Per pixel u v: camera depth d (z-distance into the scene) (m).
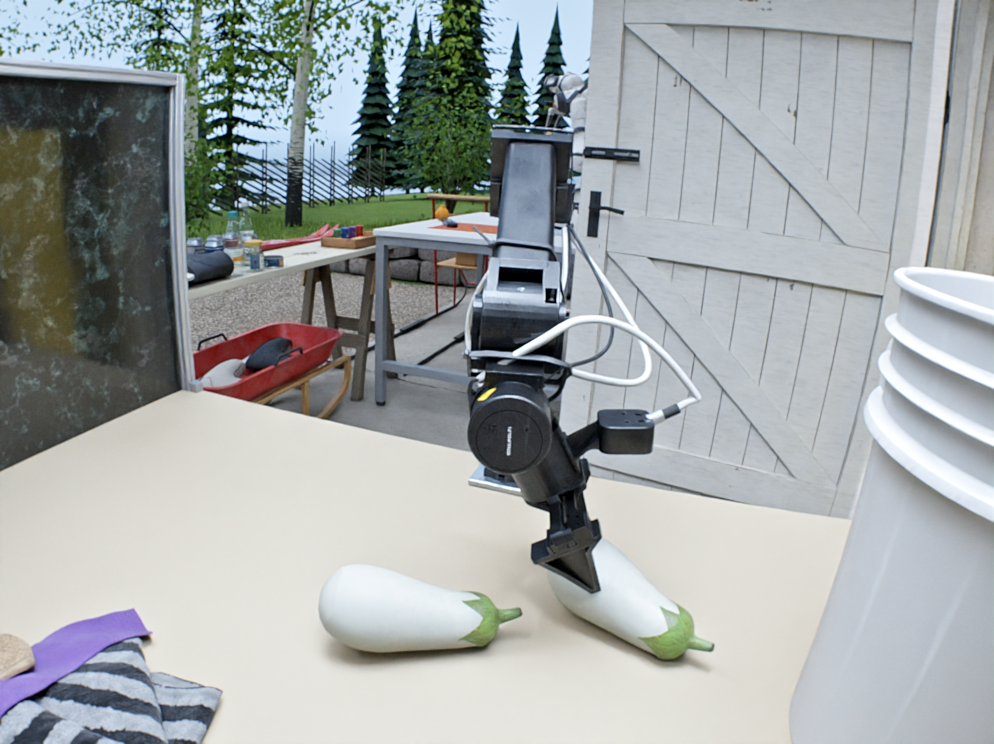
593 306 2.121
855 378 1.756
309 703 0.444
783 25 1.592
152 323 0.979
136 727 0.353
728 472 2.011
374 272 2.883
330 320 3.242
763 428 1.921
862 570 0.352
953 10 1.337
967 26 1.368
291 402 2.879
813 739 0.372
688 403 0.522
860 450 1.769
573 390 2.234
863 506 0.371
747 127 1.731
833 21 1.515
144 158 0.897
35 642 0.442
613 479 2.263
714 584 0.623
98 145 0.803
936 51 1.390
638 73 1.873
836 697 0.354
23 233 0.709
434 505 0.764
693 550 0.687
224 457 0.840
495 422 0.448
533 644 0.534
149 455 0.820
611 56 1.878
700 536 0.716
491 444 0.453
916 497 0.302
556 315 0.485
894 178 1.565
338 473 0.825
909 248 1.570
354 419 2.740
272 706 0.435
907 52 1.449
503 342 0.495
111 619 0.490
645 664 0.509
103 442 0.840
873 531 0.345
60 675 0.382
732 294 1.899
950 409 0.278
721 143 1.803
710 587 0.618
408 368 2.802
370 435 0.948
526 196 0.576
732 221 1.845
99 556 0.584
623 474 2.238
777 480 1.930
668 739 0.424
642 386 2.124
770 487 1.947
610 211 1.953
